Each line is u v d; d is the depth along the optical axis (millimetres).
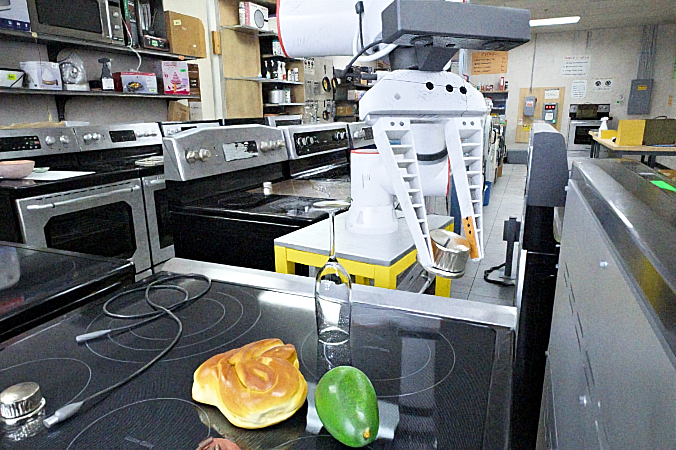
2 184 2238
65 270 1008
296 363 596
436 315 764
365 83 8907
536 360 1258
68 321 761
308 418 515
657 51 8938
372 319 756
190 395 559
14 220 2200
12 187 2147
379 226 1146
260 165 2092
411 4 325
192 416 521
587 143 9091
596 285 360
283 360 548
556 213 1484
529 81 9981
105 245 3014
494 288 3158
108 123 4045
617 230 317
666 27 8792
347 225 1189
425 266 390
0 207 2223
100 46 3423
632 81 9140
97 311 798
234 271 947
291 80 6394
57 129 2878
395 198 2162
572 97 9718
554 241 1166
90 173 2603
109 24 3442
